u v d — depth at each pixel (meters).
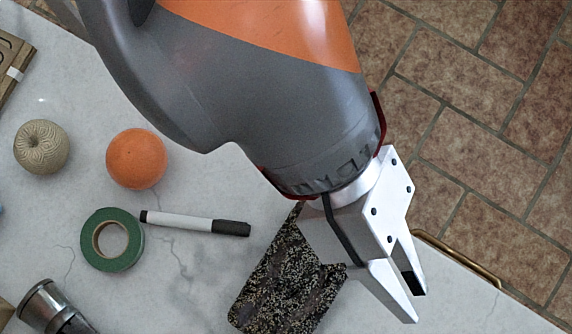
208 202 0.928
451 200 1.760
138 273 0.932
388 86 1.812
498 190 1.745
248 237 0.916
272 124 0.502
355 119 0.520
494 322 0.860
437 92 1.791
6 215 0.967
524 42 1.770
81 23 1.266
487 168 1.754
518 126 1.752
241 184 0.924
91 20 0.478
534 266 1.713
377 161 0.574
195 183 0.933
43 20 0.990
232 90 0.476
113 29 0.469
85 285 0.941
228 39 0.461
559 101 1.742
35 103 0.978
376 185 0.568
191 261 0.923
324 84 0.493
